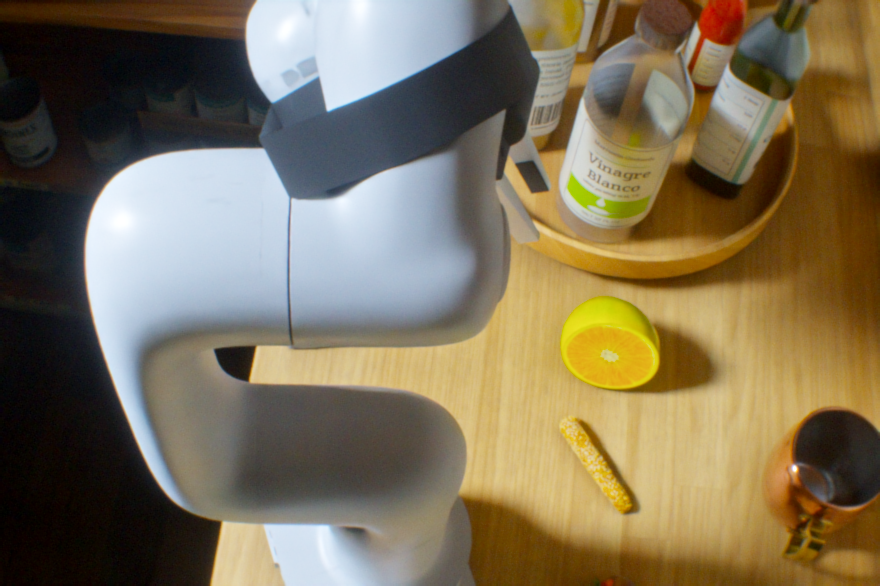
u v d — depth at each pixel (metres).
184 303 0.406
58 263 1.782
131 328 0.417
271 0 0.514
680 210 0.964
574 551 0.842
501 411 0.894
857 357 0.944
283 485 0.569
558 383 0.910
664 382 0.918
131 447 1.778
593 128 0.822
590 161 0.852
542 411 0.896
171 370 0.451
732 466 0.886
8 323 1.864
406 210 0.398
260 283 0.403
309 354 0.904
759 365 0.933
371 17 0.382
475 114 0.391
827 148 1.056
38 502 1.715
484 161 0.401
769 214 0.941
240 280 0.402
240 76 1.310
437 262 0.406
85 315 1.860
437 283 0.409
